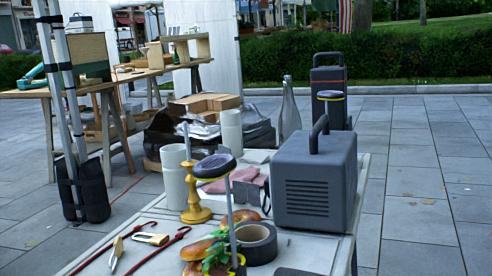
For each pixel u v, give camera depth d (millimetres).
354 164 1065
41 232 2662
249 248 841
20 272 2218
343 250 886
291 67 7485
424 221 2412
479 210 2491
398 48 6780
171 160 1104
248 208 1126
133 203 3001
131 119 3963
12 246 2509
